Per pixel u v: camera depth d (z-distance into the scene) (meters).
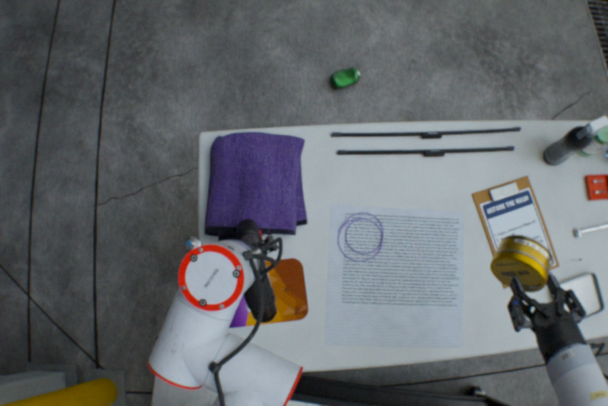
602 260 1.168
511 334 1.132
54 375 1.696
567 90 2.073
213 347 0.584
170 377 0.578
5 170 1.983
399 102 2.045
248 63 2.081
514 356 1.830
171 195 1.960
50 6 2.162
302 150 1.200
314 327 1.137
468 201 1.200
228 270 0.575
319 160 1.219
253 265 0.615
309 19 2.128
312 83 2.061
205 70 2.075
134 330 1.848
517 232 1.179
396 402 1.590
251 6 2.143
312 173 1.213
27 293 1.871
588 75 2.093
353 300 1.150
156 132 2.016
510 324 1.137
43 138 2.013
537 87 2.072
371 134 1.222
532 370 1.817
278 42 2.103
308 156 1.221
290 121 2.025
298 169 1.187
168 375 0.578
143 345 1.837
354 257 1.171
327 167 1.216
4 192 1.962
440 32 2.120
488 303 1.148
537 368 1.819
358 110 2.037
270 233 1.114
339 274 1.162
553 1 2.178
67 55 2.099
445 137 1.234
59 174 1.979
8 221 1.935
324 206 1.196
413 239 1.180
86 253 1.910
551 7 2.169
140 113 2.034
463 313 1.143
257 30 2.116
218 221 1.117
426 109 2.040
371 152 1.214
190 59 2.086
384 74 2.072
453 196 1.202
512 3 2.166
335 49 2.096
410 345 1.128
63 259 1.904
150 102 2.044
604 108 2.059
